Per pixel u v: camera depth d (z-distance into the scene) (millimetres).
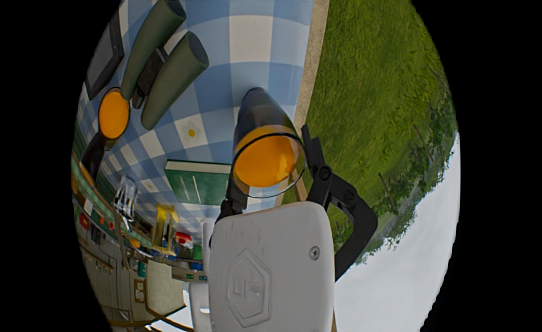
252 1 77
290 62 146
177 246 2465
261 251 59
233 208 121
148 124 108
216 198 306
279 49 131
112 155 110
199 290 285
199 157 233
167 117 150
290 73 158
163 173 230
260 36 114
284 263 50
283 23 104
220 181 261
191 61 83
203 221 439
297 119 1112
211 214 428
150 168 204
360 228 51
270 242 59
